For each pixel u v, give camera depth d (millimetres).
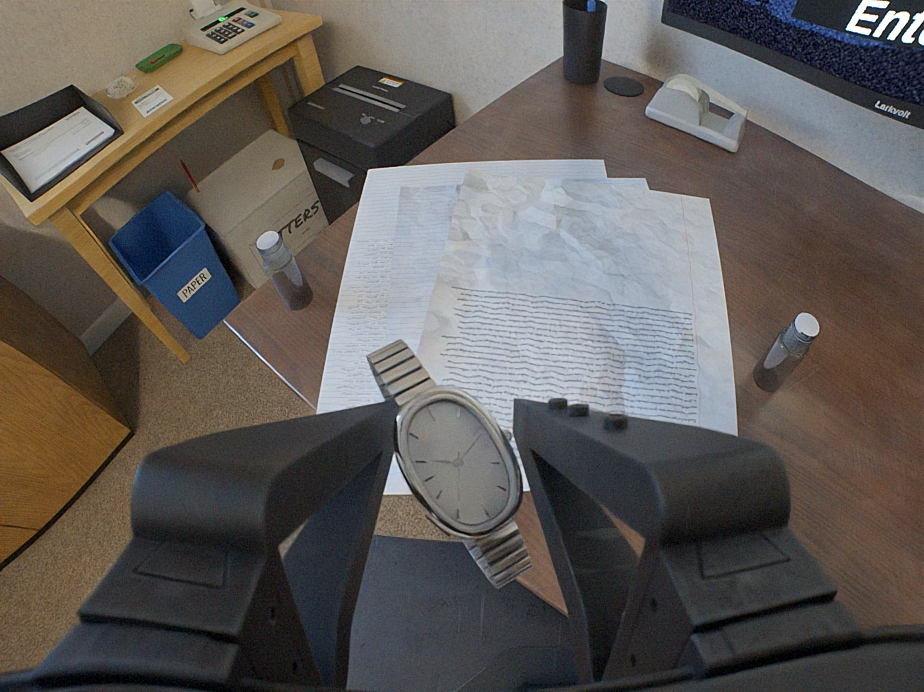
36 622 992
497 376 490
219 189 1404
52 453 990
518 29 904
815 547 373
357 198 1285
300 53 1137
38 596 1024
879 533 369
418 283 557
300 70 1199
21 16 889
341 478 82
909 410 429
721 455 59
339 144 1140
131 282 1398
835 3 356
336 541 91
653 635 52
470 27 974
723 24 440
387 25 1118
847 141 622
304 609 77
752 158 647
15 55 907
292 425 85
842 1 352
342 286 563
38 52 929
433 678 447
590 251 564
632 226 581
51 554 1080
